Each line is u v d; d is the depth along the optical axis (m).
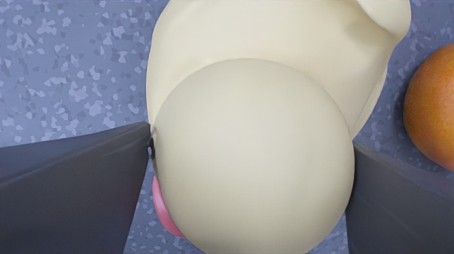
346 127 0.090
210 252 0.085
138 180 0.098
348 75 0.114
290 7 0.105
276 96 0.080
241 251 0.081
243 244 0.079
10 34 0.147
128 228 0.092
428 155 0.164
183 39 0.113
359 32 0.105
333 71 0.112
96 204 0.072
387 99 0.178
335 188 0.081
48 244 0.055
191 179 0.078
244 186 0.074
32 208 0.050
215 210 0.077
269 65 0.090
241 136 0.075
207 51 0.110
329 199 0.080
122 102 0.163
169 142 0.083
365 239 0.082
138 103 0.164
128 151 0.088
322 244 0.201
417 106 0.157
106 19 0.151
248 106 0.078
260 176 0.074
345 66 0.112
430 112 0.149
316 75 0.112
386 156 0.084
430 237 0.056
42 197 0.053
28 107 0.158
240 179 0.074
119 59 0.157
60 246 0.059
